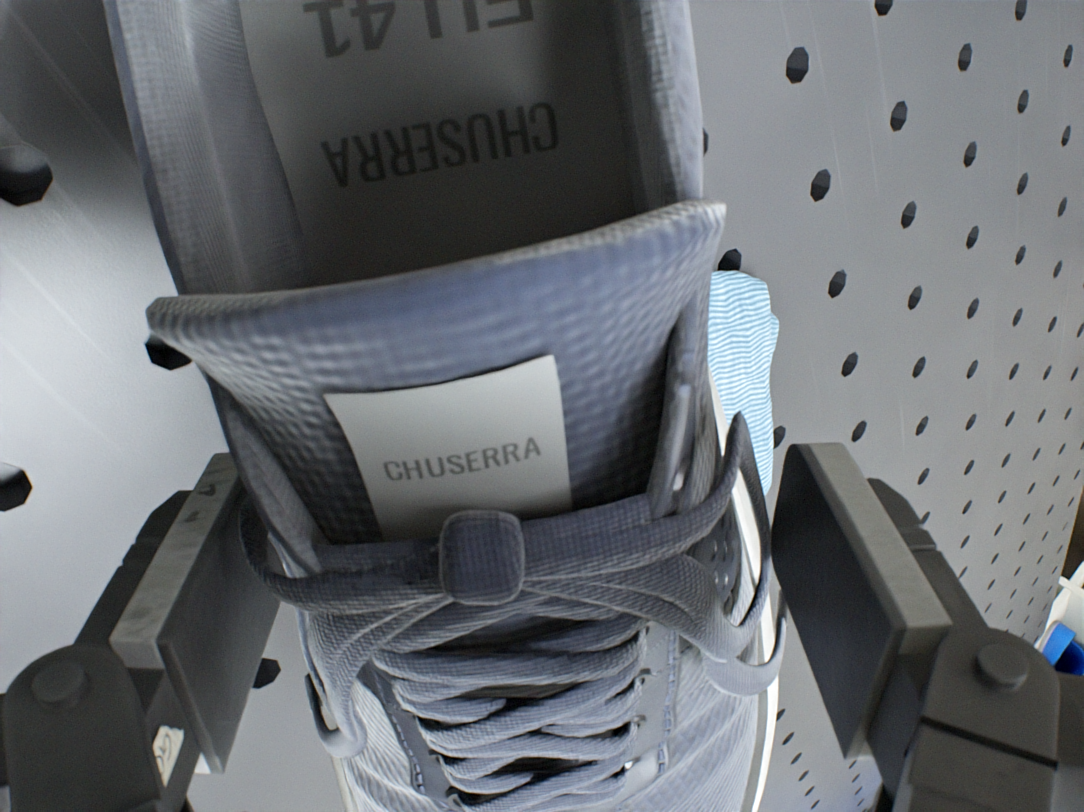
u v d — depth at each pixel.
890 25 0.269
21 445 0.163
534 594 0.079
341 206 0.123
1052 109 0.371
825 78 0.261
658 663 0.106
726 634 0.100
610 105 0.119
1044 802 0.055
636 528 0.077
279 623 0.228
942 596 0.083
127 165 0.153
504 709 0.093
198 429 0.187
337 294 0.057
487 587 0.071
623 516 0.076
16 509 0.168
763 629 0.156
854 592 0.084
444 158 0.123
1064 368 0.550
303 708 0.248
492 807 0.115
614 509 0.076
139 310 0.167
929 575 0.086
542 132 0.122
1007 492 0.589
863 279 0.328
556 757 0.108
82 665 0.069
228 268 0.086
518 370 0.065
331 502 0.081
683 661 0.112
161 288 0.168
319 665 0.091
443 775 0.121
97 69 0.141
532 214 0.127
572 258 0.060
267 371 0.064
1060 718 0.068
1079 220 0.452
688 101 0.079
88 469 0.175
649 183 0.085
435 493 0.075
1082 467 0.721
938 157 0.324
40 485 0.169
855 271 0.322
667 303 0.073
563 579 0.077
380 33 0.117
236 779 0.245
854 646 0.084
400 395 0.065
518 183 0.125
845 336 0.339
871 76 0.275
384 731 0.119
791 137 0.264
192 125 0.084
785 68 0.248
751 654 0.134
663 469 0.076
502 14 0.117
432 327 0.059
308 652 0.122
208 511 0.091
